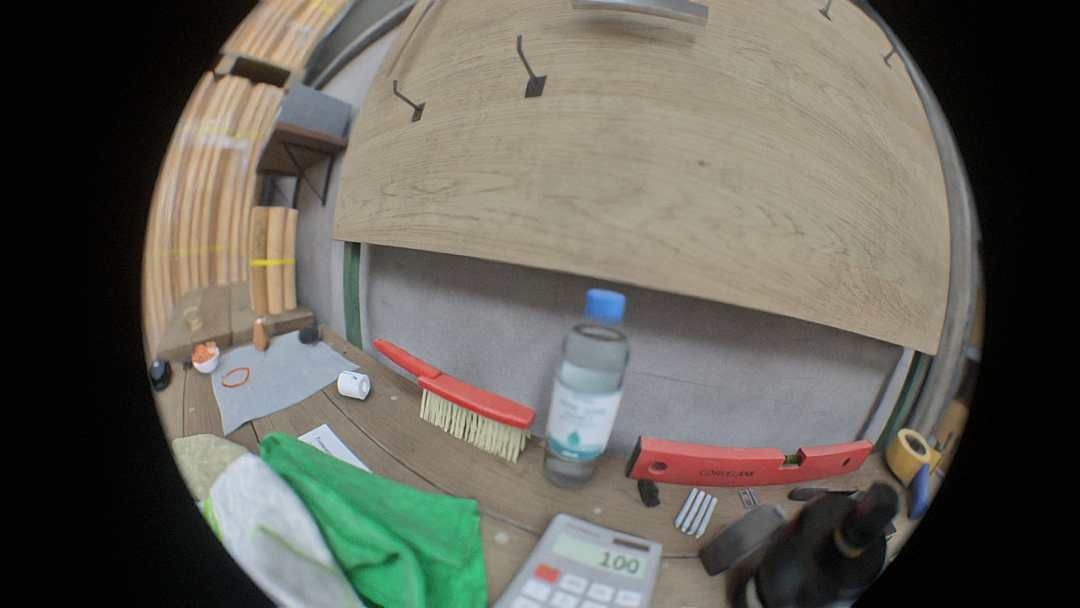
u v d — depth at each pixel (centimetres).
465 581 8.5
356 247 37.0
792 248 17.0
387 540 7.4
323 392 23.4
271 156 32.1
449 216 26.2
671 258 20.6
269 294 34.5
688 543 13.1
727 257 19.2
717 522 14.8
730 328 28.0
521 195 23.6
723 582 7.6
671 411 31.4
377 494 11.8
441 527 12.0
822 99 11.7
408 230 28.3
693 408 30.5
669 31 16.1
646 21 16.5
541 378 36.1
